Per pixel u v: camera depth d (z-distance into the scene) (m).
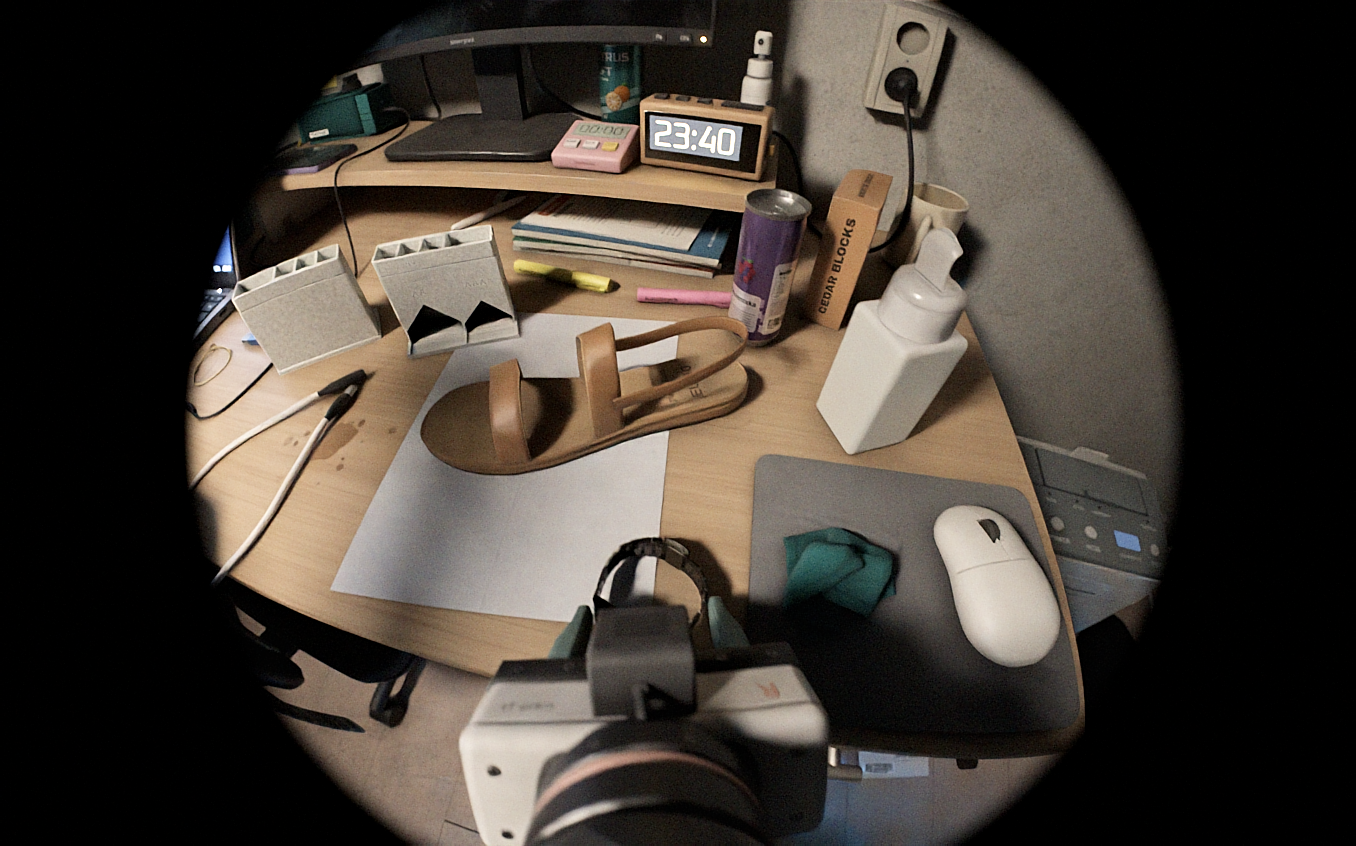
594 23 0.374
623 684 0.123
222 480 0.295
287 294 0.331
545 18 0.372
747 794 0.098
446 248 0.346
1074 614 0.647
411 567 0.267
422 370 0.382
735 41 0.474
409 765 0.727
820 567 0.254
